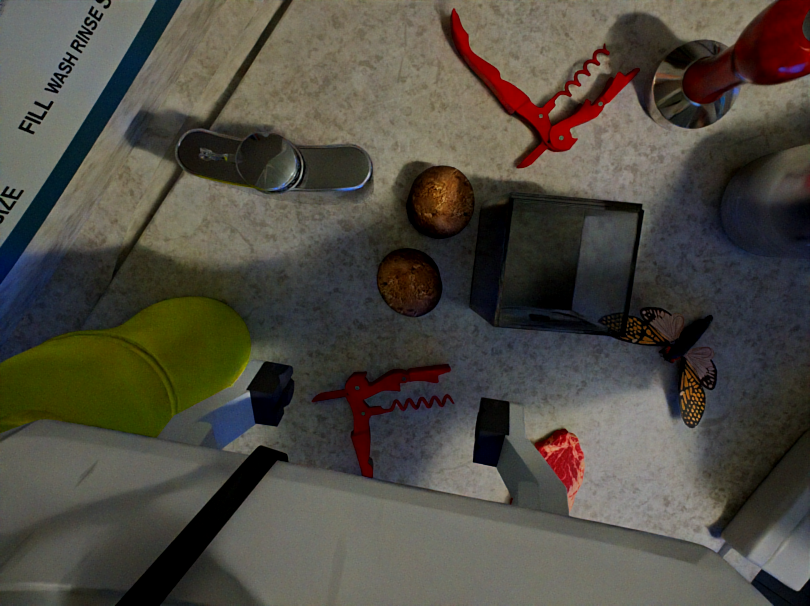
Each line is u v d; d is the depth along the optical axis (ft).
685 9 1.108
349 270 1.142
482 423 0.529
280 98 1.086
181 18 0.990
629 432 1.229
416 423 1.197
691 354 1.183
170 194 1.101
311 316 1.151
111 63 0.927
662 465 1.245
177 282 1.124
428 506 0.412
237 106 1.083
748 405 1.236
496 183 1.134
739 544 1.218
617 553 0.388
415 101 1.102
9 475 0.421
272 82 1.081
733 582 0.381
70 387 0.611
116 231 1.122
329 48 1.078
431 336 1.172
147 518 0.392
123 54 0.934
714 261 1.185
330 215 1.123
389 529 0.394
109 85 0.946
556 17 1.095
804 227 0.960
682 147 1.146
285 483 0.423
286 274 1.135
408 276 1.037
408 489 0.427
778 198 0.991
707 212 1.169
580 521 0.412
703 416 1.234
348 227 1.129
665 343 1.170
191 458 0.439
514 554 0.383
